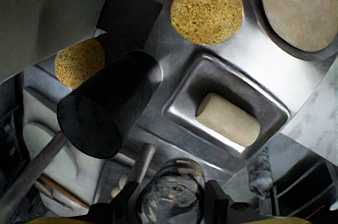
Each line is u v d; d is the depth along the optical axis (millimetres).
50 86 485
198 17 241
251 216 66
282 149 1395
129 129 256
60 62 331
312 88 325
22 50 105
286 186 1593
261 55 328
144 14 184
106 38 380
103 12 191
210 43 282
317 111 392
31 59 120
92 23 185
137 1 179
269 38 287
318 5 231
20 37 96
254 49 326
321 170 1172
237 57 342
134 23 191
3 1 63
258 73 346
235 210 75
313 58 281
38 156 320
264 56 327
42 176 700
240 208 77
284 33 282
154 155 513
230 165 473
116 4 184
